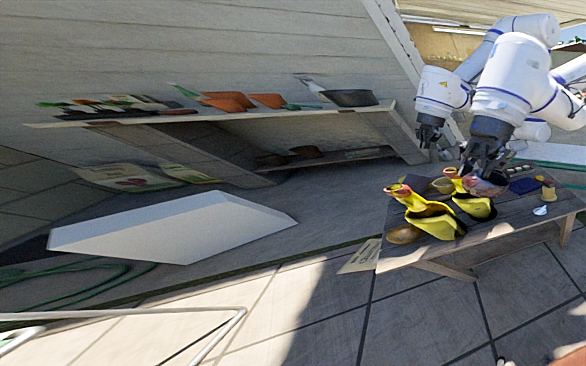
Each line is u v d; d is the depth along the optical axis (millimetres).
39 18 910
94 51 1023
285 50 1272
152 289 823
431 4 3281
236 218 970
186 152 1184
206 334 692
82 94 1107
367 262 890
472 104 312
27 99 1052
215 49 1163
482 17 3727
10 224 1044
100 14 955
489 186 328
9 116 1068
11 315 453
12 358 627
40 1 882
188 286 837
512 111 310
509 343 687
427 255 461
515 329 725
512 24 733
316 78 1435
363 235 1107
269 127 1545
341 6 1225
